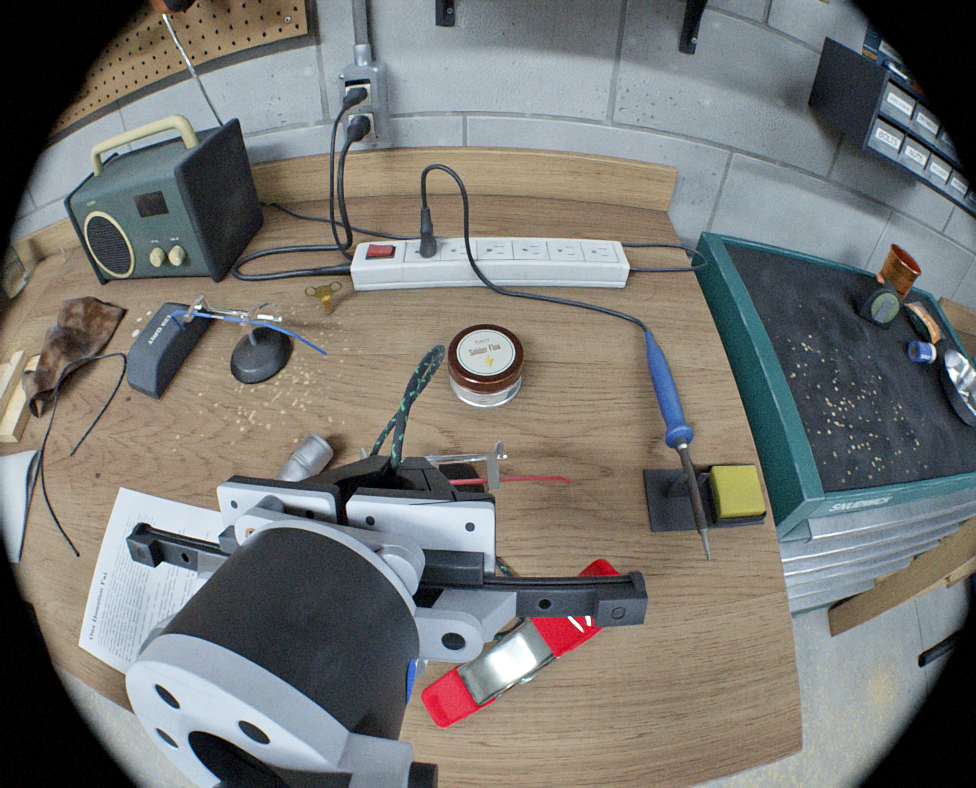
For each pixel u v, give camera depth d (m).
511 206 0.620
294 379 0.429
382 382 0.430
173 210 0.431
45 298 0.529
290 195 0.622
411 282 0.501
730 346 0.567
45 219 0.569
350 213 0.607
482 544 0.126
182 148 0.427
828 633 1.052
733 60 0.453
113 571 0.290
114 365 0.434
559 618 0.233
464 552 0.126
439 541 0.126
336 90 0.517
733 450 0.397
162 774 0.723
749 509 0.342
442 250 0.499
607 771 0.241
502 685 0.236
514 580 0.122
